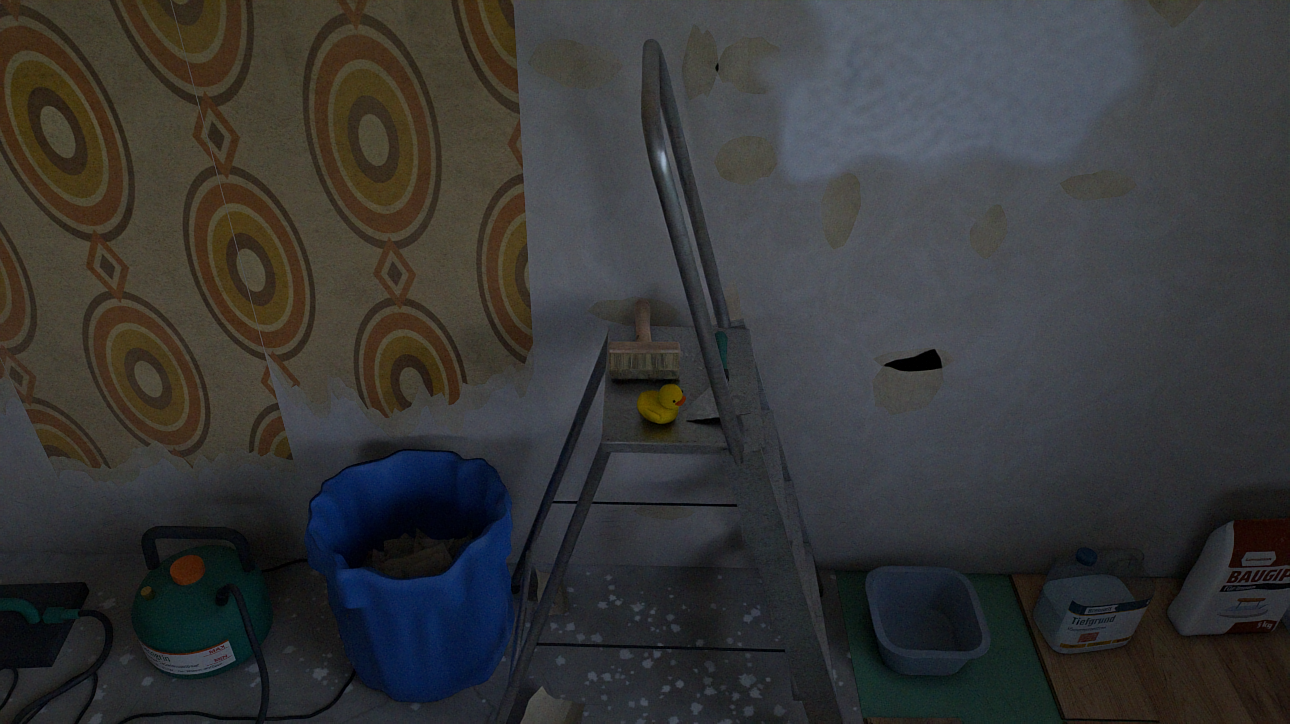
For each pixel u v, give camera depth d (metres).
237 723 1.927
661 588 2.222
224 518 2.190
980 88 1.565
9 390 1.967
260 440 2.044
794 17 1.500
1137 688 2.030
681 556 2.255
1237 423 1.994
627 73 1.556
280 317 1.851
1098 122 1.600
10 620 2.069
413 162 1.653
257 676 2.013
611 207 1.703
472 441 2.041
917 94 1.572
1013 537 2.206
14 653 2.004
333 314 1.846
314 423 2.014
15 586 2.141
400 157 1.647
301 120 1.608
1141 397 1.954
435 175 1.667
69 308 1.842
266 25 1.513
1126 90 1.566
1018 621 2.169
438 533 2.096
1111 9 1.488
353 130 1.618
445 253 1.762
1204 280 1.784
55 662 2.028
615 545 2.234
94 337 1.883
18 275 1.798
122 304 1.836
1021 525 2.182
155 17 1.507
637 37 1.521
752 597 2.208
